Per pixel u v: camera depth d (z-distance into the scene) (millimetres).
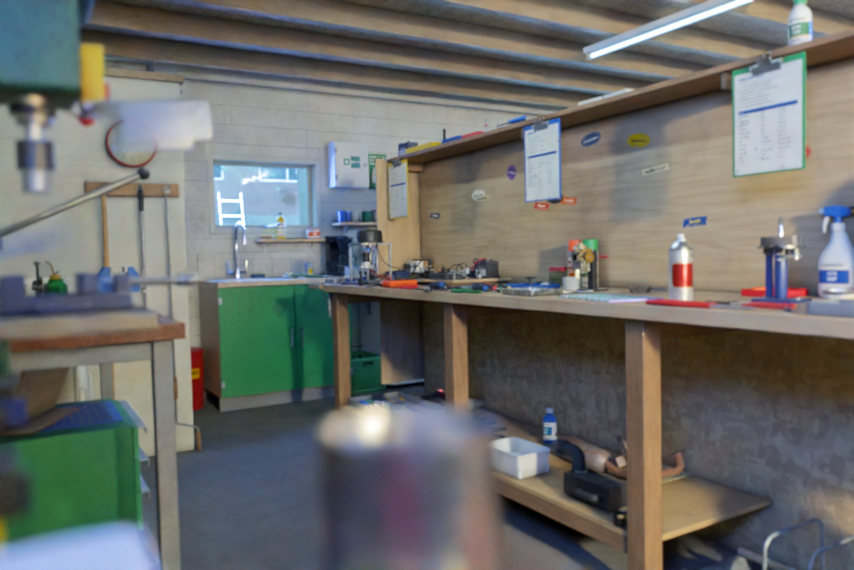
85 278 918
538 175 2920
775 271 1931
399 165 3960
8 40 846
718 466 2489
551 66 5707
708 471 2526
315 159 5693
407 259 4222
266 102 5481
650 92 2438
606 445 2964
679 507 2261
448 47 5112
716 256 2458
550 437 3035
